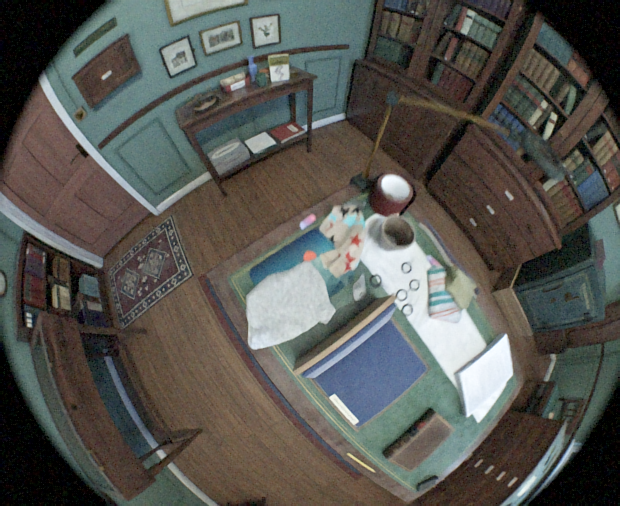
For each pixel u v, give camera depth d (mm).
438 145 1241
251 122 1425
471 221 1364
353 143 1857
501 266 1252
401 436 417
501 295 1252
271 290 517
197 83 835
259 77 876
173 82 717
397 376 489
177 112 873
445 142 1220
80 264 928
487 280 1402
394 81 1145
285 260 605
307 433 974
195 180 1534
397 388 475
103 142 630
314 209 676
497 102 674
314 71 1266
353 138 1889
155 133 926
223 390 1052
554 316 732
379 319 429
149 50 406
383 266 614
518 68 355
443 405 451
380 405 456
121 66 330
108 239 1244
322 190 1618
